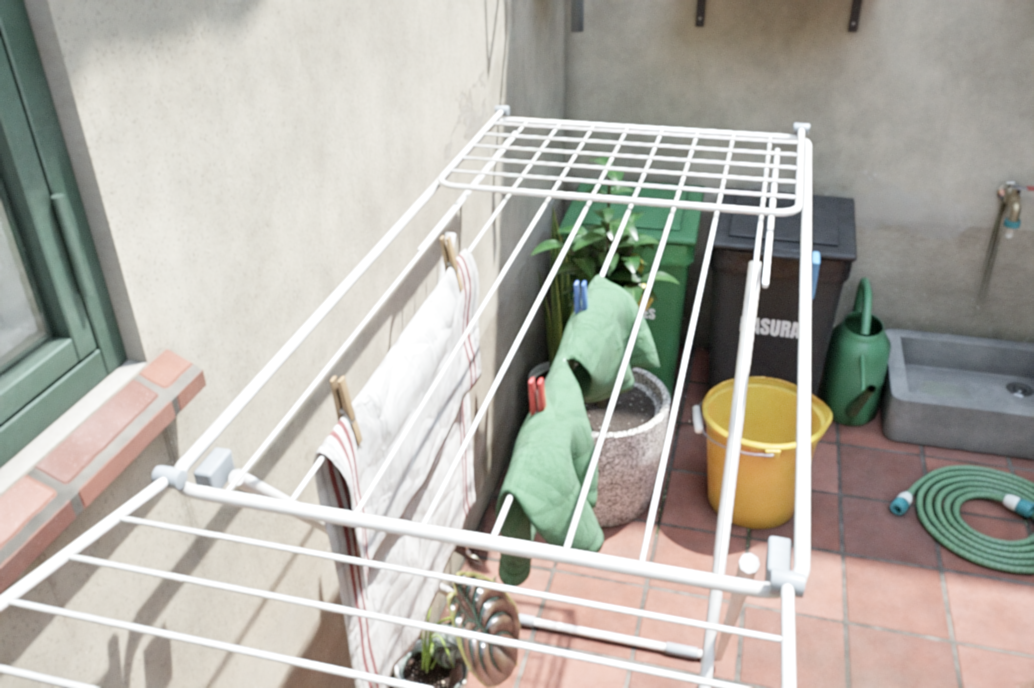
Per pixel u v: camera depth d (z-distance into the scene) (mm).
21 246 754
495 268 2015
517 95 2023
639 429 1959
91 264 811
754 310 1203
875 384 2364
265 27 1002
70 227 766
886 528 2096
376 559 1045
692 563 2015
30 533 706
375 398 924
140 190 832
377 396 927
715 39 2318
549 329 2276
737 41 2307
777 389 2150
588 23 2378
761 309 2253
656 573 713
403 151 1424
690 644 1829
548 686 1751
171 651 969
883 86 2274
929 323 2555
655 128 1599
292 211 1107
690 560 2023
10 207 742
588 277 1849
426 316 1054
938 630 1847
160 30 833
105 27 765
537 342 2518
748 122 2402
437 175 1585
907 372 2560
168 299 891
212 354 976
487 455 2139
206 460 858
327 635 1361
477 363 1255
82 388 819
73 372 806
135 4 797
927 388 2492
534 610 1911
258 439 1093
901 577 1969
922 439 2337
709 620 1174
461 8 1604
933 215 2402
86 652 836
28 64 718
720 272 2232
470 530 2072
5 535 696
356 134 1254
